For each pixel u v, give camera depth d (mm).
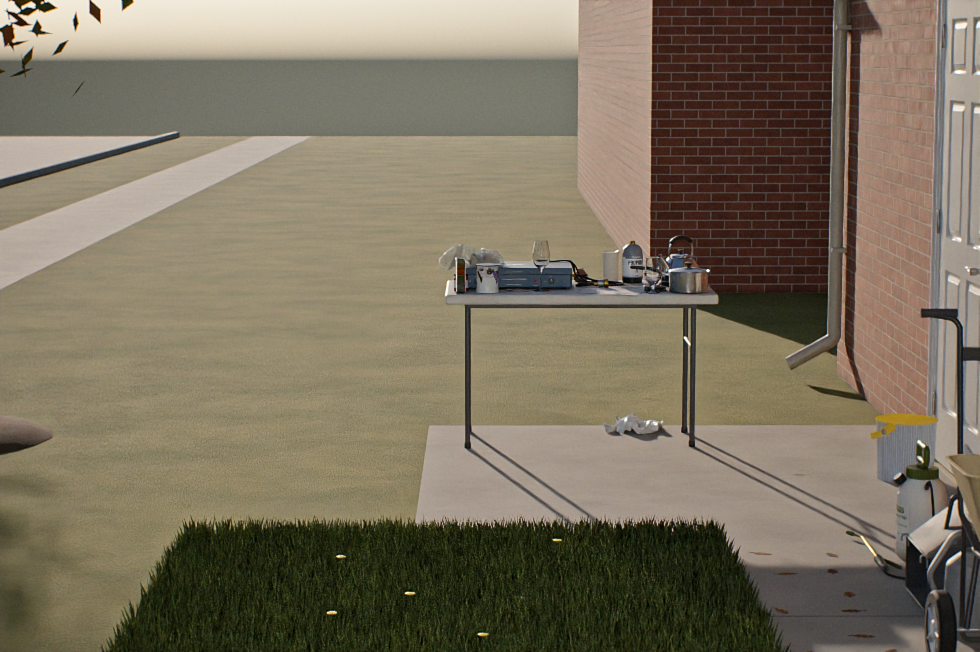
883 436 8797
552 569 6919
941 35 9024
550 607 6566
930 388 9247
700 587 6743
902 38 9919
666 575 6922
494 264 9516
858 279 11085
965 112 8625
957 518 6826
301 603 6451
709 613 6389
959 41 8742
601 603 6464
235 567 6994
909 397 9762
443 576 6872
